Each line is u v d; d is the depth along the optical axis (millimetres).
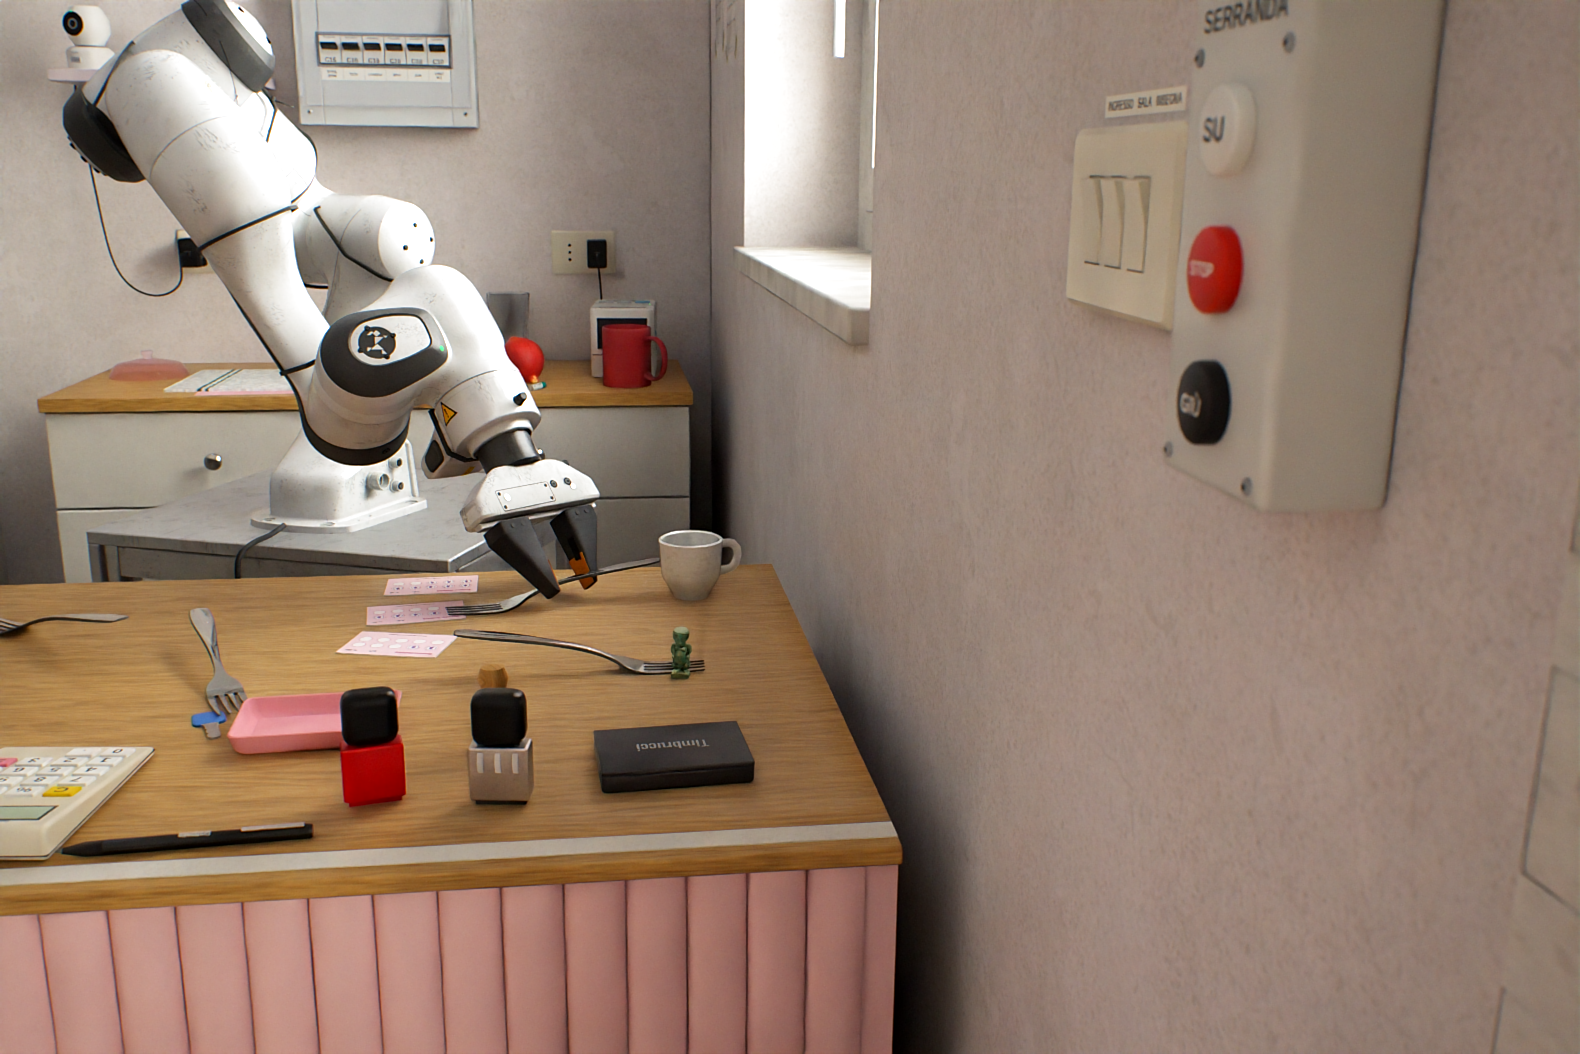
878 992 857
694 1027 838
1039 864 725
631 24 2487
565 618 1231
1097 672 633
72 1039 781
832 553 1341
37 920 770
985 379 803
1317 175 370
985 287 799
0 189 2412
